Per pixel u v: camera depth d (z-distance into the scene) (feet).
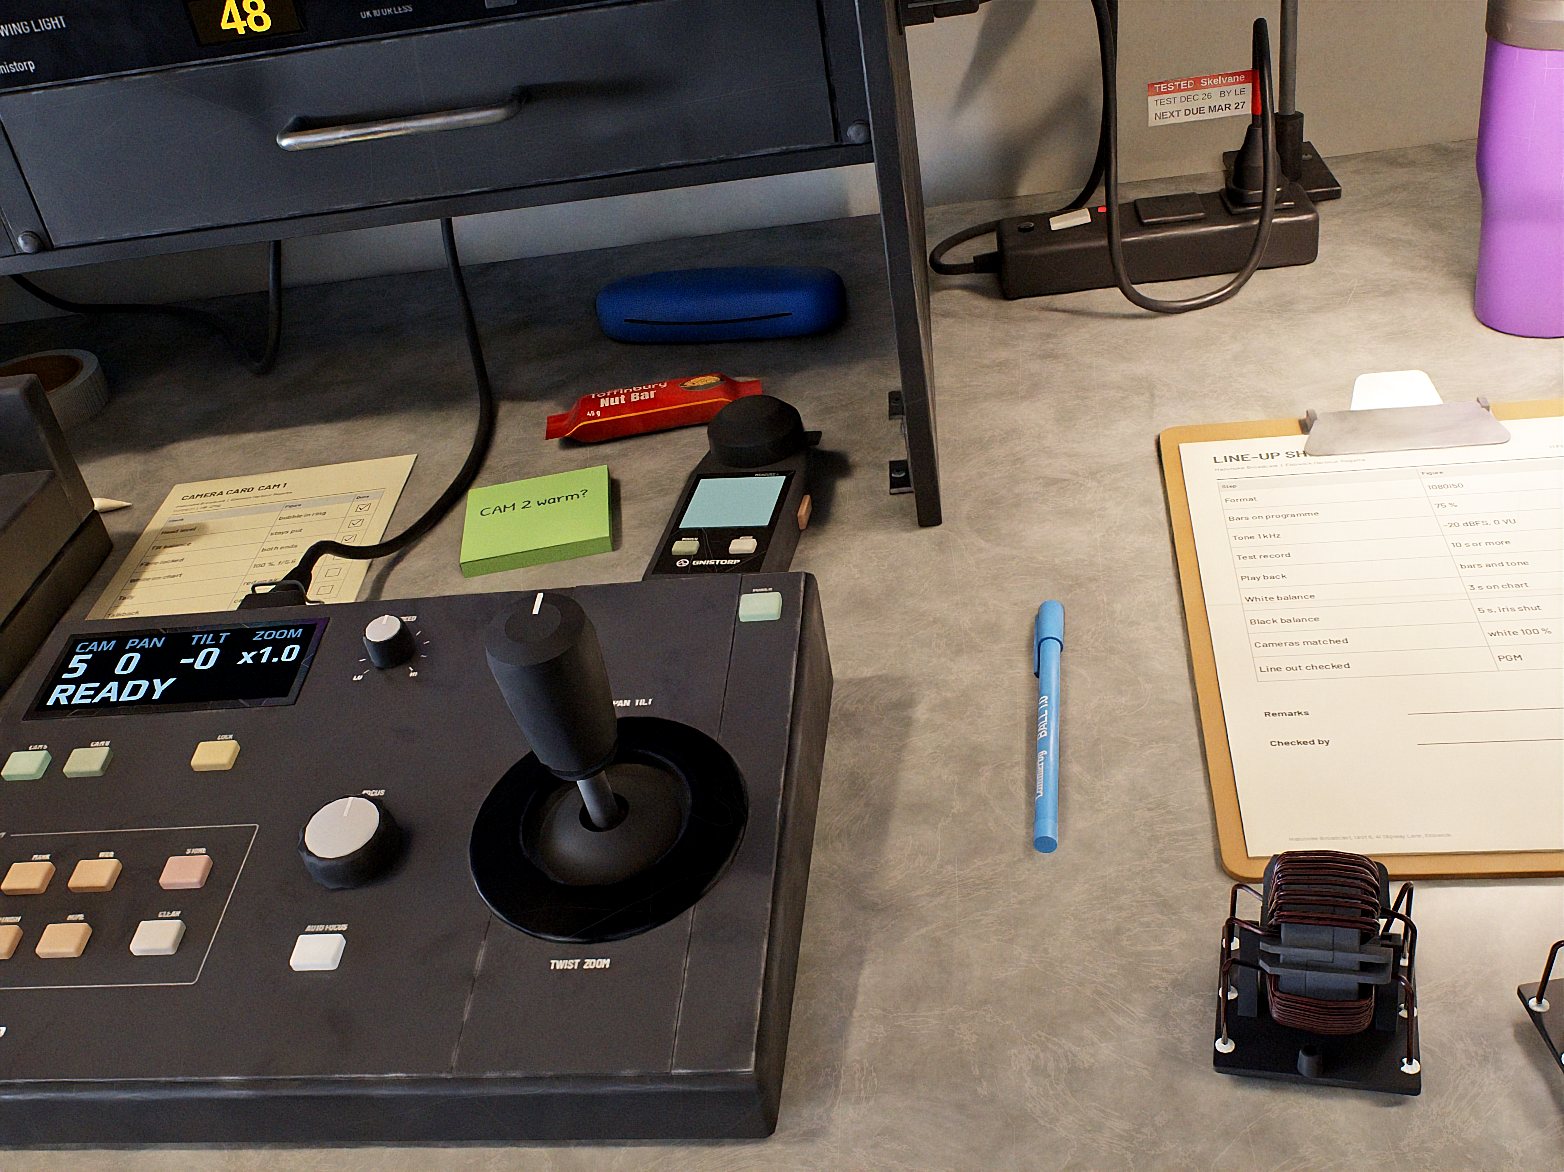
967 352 3.063
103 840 1.956
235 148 2.794
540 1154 1.652
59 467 2.742
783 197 3.821
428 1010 1.691
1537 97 2.541
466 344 3.468
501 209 2.844
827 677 2.154
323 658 2.137
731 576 2.121
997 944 1.798
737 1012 1.626
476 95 2.719
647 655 2.036
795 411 2.696
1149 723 2.075
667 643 2.047
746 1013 1.624
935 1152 1.582
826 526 2.607
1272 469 2.517
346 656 2.132
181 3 2.660
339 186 2.822
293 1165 1.689
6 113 2.781
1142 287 3.188
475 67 2.692
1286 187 3.136
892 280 2.322
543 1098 1.612
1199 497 2.481
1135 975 1.730
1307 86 3.611
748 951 1.679
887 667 2.262
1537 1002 1.582
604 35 2.651
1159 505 2.508
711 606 2.084
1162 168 3.733
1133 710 2.102
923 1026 1.716
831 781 2.075
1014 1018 1.707
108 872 1.896
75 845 1.957
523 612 1.635
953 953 1.796
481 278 3.788
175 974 1.784
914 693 2.203
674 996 1.653
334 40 2.680
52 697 2.164
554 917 1.739
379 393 3.321
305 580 2.478
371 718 2.036
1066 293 3.219
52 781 2.048
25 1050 1.741
